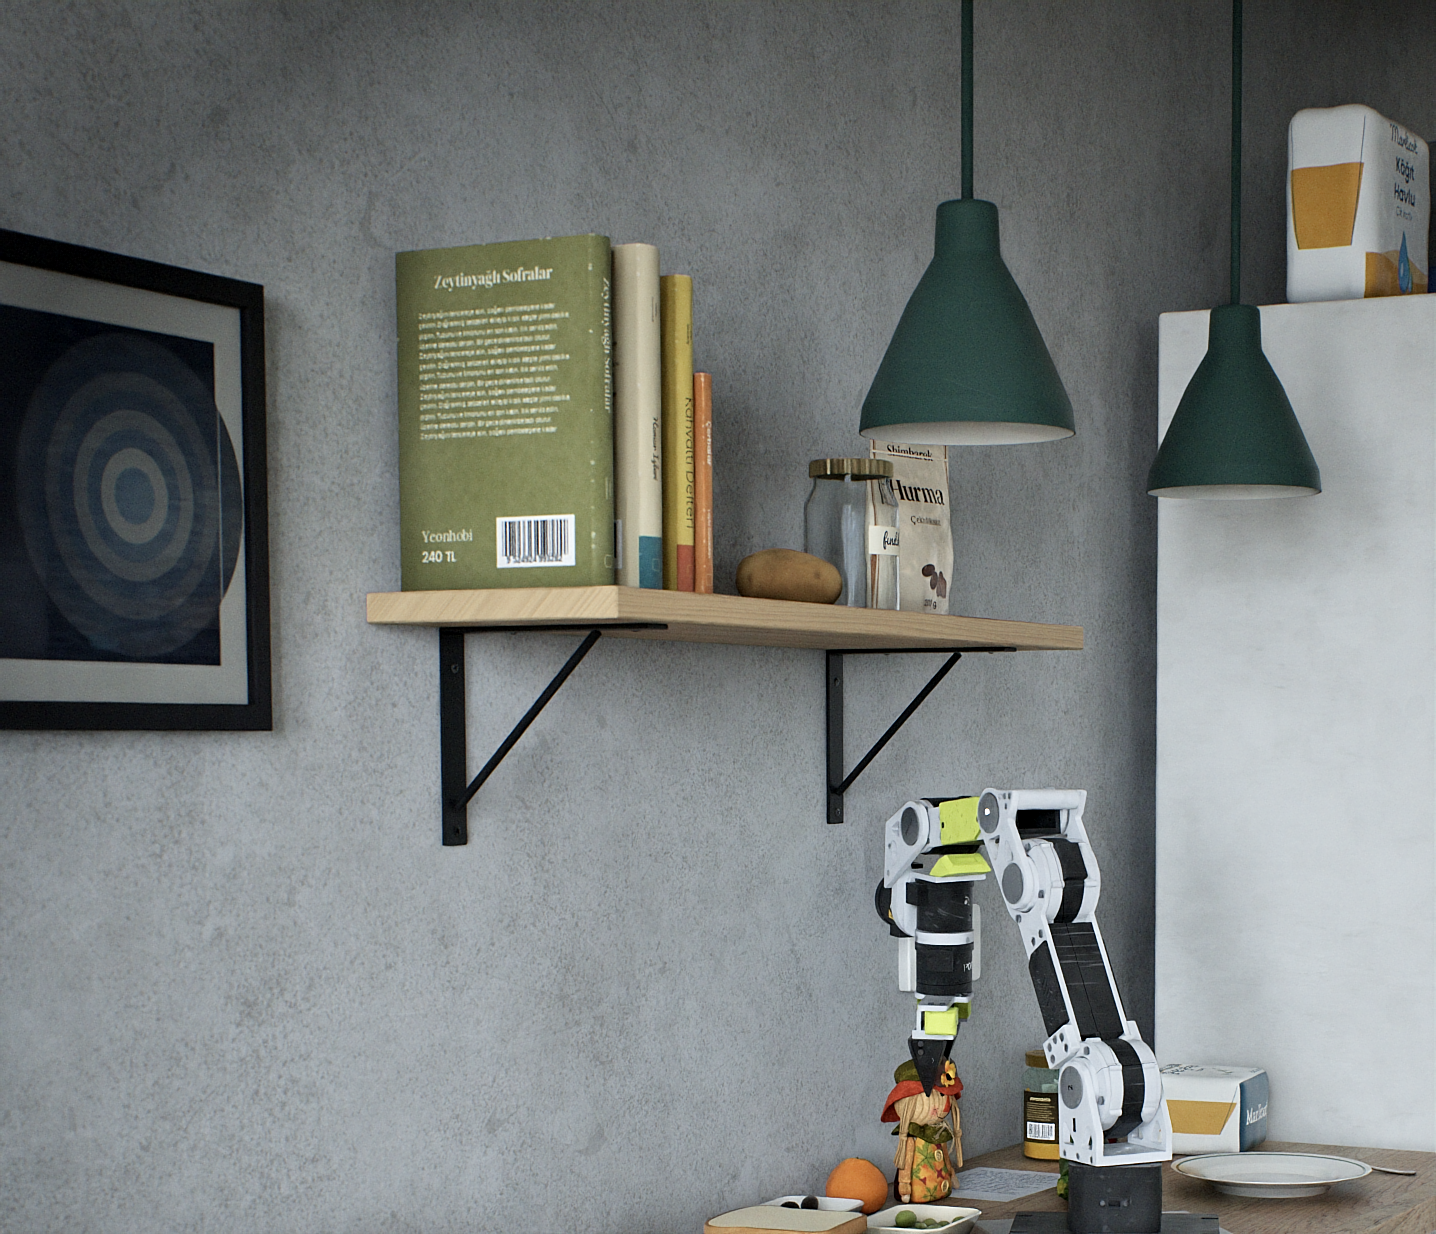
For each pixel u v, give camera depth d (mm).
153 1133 1848
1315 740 3140
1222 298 3525
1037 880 2442
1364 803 3120
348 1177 2032
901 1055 2811
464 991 2150
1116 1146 2418
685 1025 2440
